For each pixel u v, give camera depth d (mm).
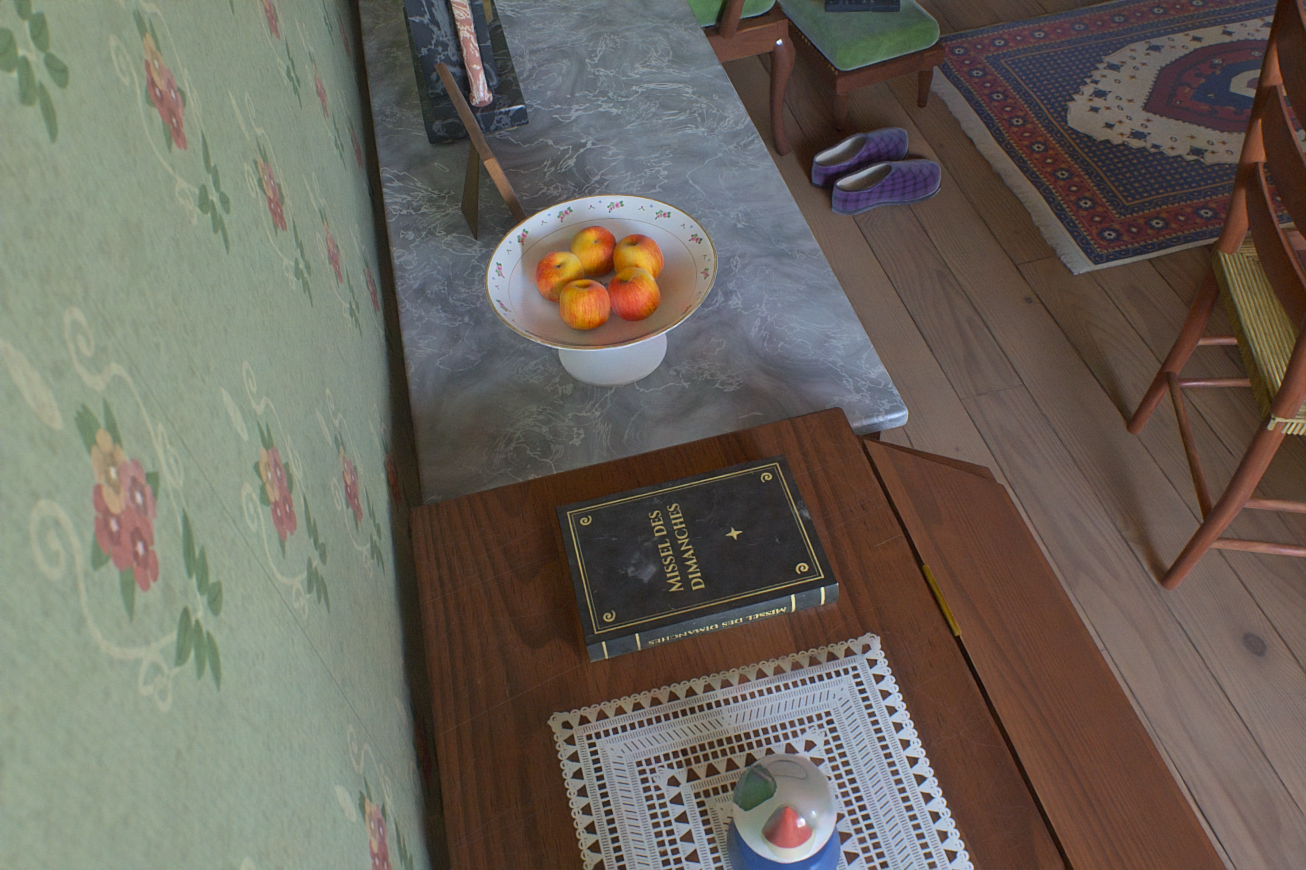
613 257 1051
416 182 1327
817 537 824
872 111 2796
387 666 759
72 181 393
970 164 2625
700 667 788
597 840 713
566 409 1068
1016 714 761
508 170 1328
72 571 321
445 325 1158
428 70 1341
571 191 1292
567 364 1098
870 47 2584
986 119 2727
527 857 709
